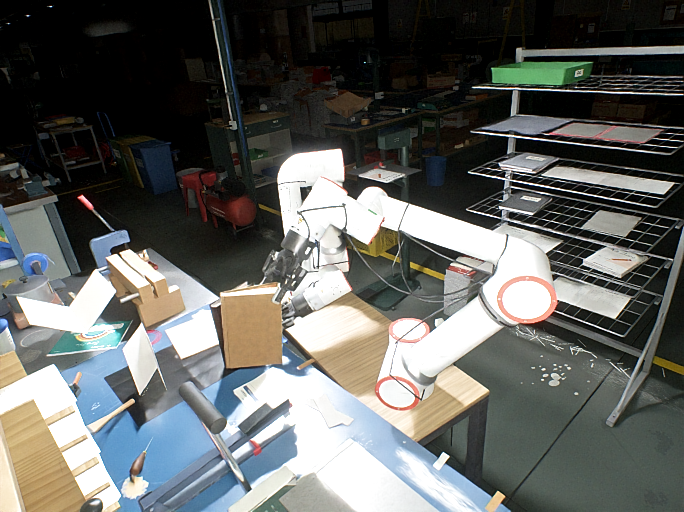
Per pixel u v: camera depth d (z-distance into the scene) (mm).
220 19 3856
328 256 1794
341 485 974
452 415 1287
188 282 1974
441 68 9694
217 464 1106
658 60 8442
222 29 3892
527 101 9839
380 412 1315
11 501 457
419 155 5813
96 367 1498
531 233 2418
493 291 986
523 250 1017
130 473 1096
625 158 5702
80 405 1343
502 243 1083
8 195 3226
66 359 1550
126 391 1379
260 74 11151
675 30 10392
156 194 5921
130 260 1823
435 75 7523
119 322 1725
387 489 957
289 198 1551
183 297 1862
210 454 1074
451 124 7037
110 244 2099
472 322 1029
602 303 2133
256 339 1093
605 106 7047
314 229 1046
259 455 1133
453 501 984
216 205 4416
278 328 1092
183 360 1490
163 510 1000
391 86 7984
